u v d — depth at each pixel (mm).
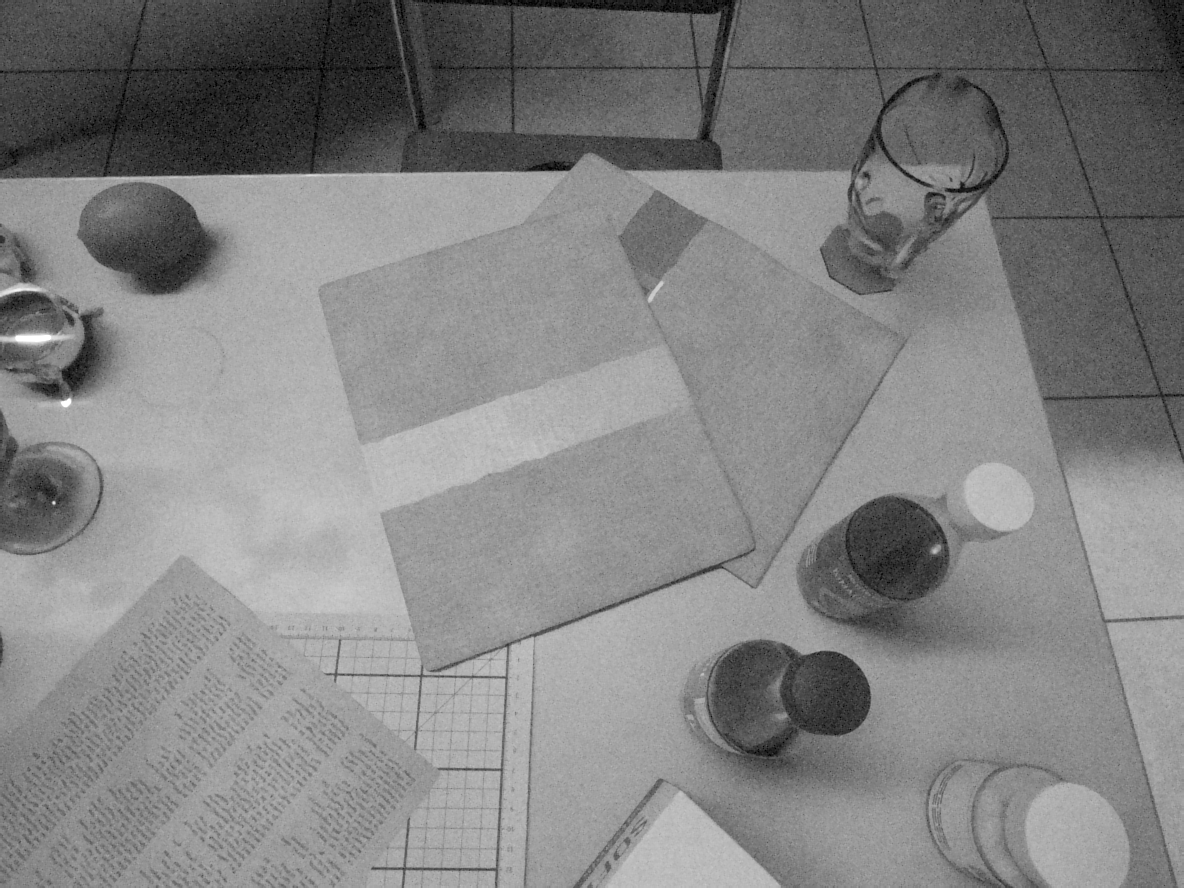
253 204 553
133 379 499
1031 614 469
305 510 472
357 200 558
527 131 1531
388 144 1504
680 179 578
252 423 492
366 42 1599
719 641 455
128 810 405
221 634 440
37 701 426
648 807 389
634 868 344
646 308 523
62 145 1470
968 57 1662
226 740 420
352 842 405
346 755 420
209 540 463
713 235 551
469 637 442
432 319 515
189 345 510
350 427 494
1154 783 1137
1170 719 1172
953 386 524
